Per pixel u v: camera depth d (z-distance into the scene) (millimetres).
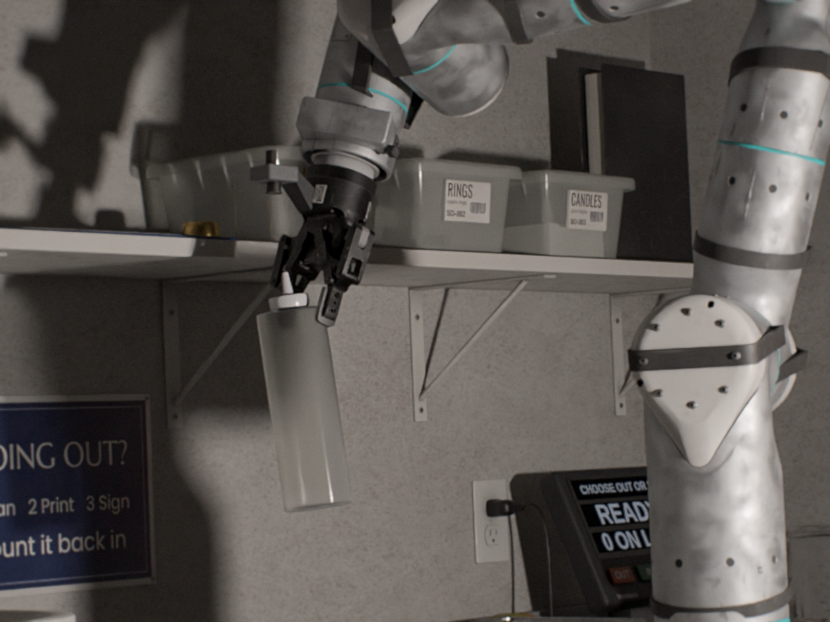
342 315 3157
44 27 2810
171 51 2959
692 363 2213
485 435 3359
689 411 2216
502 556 3362
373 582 3169
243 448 3007
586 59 3589
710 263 2318
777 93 2285
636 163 3430
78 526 2795
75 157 2833
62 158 2818
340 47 2547
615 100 3402
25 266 2644
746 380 2202
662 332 2227
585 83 3422
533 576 3418
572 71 3561
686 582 2225
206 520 2952
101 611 2818
